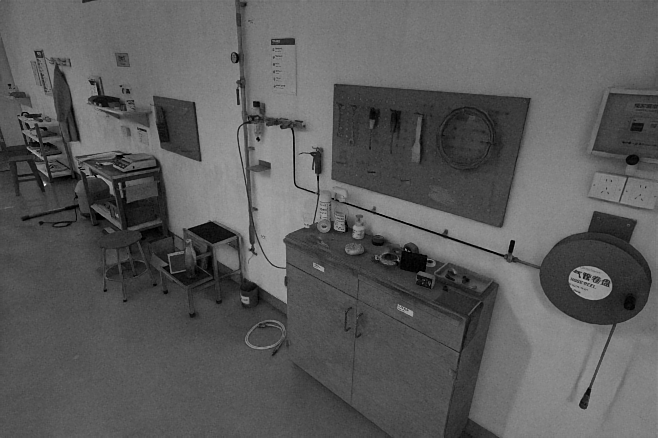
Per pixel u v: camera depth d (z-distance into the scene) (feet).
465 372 5.163
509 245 4.786
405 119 5.463
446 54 4.880
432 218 5.682
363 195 6.484
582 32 3.882
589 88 3.968
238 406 6.717
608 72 3.828
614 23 3.696
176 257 9.147
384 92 5.578
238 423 6.404
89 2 12.110
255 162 8.352
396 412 5.784
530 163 4.553
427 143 5.404
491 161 4.794
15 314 8.946
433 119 5.171
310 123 6.877
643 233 3.991
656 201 3.764
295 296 6.786
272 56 7.061
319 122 6.719
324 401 6.856
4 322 8.672
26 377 7.214
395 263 5.484
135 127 12.323
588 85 3.967
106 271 9.786
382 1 5.282
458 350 4.686
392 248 5.912
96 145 15.541
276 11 6.698
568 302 4.242
